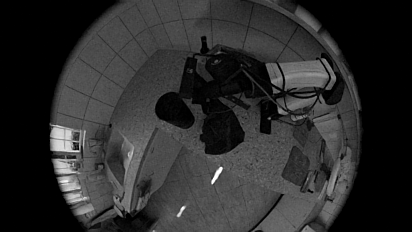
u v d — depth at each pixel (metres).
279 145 0.396
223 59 0.136
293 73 0.095
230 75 0.159
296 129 0.391
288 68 0.101
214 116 0.403
